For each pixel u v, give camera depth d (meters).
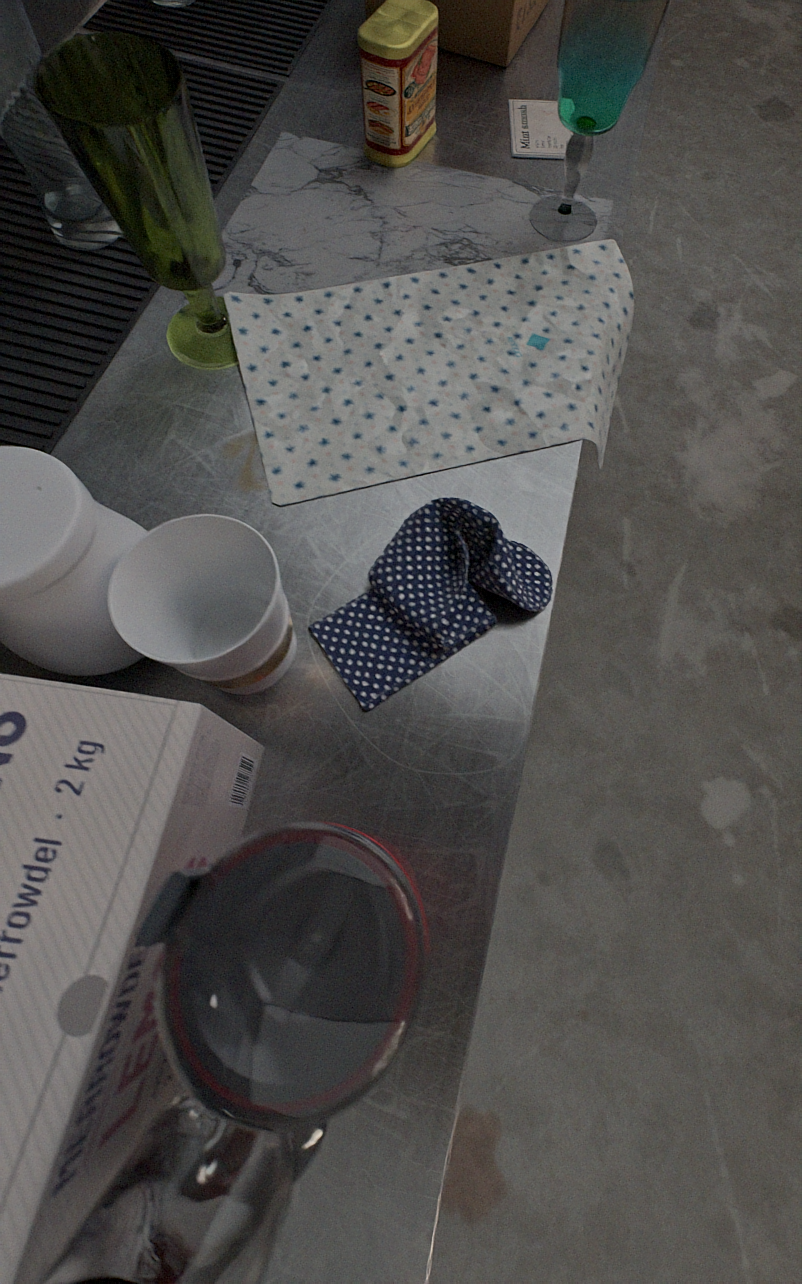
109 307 0.472
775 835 1.197
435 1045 0.285
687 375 1.706
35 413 0.423
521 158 0.579
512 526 0.407
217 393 0.444
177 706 0.236
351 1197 0.262
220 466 0.417
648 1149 0.988
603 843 1.177
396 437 0.432
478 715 0.352
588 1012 1.060
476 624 0.365
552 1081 1.017
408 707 0.352
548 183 0.565
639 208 2.006
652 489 1.535
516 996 1.065
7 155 0.534
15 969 0.198
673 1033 1.053
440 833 0.324
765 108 2.260
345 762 0.338
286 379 0.450
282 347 0.461
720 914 1.134
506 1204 0.952
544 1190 0.961
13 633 0.284
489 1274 0.921
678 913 1.131
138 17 0.632
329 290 0.489
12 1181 0.177
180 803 0.229
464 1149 0.976
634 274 1.873
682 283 1.865
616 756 1.249
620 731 1.271
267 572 0.315
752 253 1.933
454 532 0.365
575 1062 1.029
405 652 0.362
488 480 0.422
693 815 1.206
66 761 0.225
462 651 0.368
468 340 0.474
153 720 0.233
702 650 1.356
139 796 0.221
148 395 0.440
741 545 1.477
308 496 0.408
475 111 0.606
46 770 0.223
